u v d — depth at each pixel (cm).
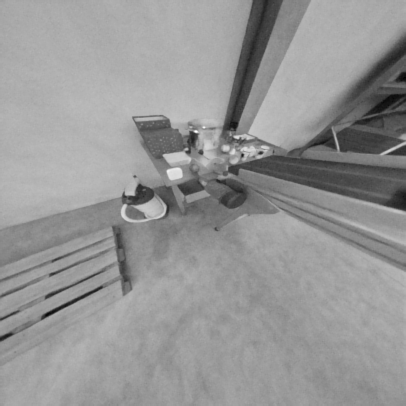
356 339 79.0
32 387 62.7
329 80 138.5
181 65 73.0
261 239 126.7
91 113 74.5
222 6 60.4
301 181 40.9
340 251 120.8
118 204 153.1
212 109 107.2
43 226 127.5
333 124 185.3
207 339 76.6
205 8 58.7
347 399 63.7
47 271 89.3
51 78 57.3
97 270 91.0
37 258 95.1
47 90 59.8
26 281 84.6
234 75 90.6
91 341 74.2
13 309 74.5
